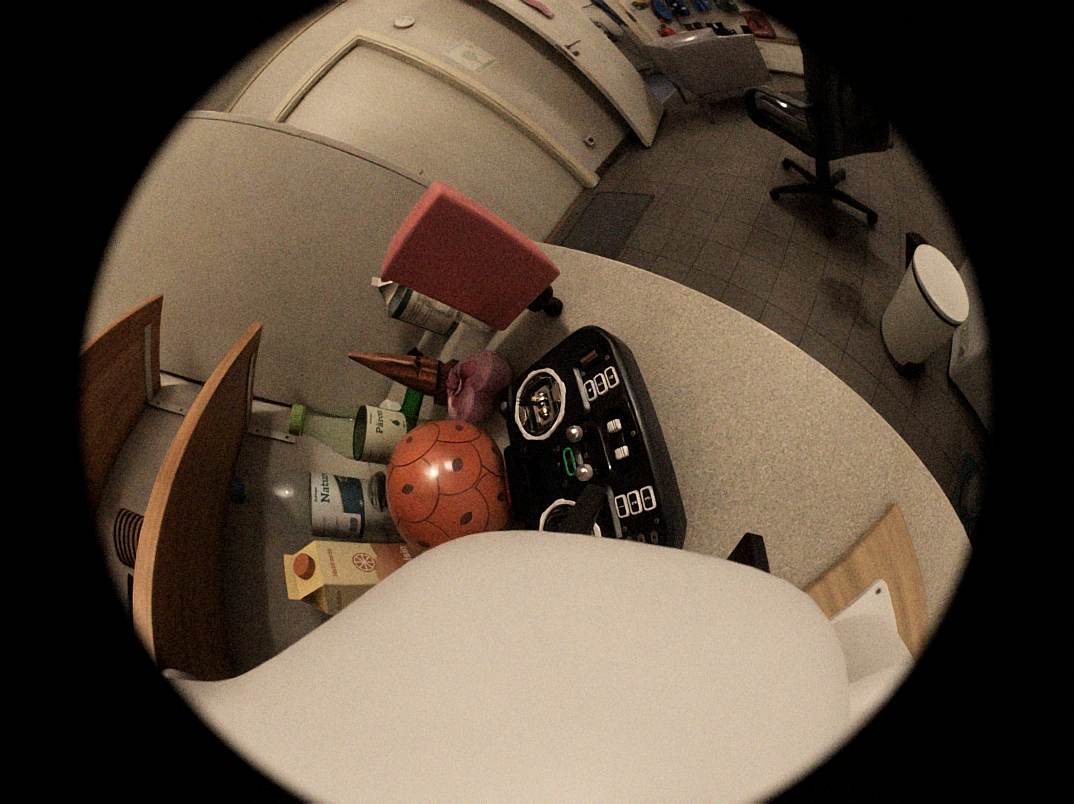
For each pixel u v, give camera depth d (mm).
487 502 182
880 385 410
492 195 1393
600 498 52
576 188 1613
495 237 178
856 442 91
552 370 224
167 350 178
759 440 149
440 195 137
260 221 237
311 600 182
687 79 584
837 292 549
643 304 231
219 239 186
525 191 1472
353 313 487
